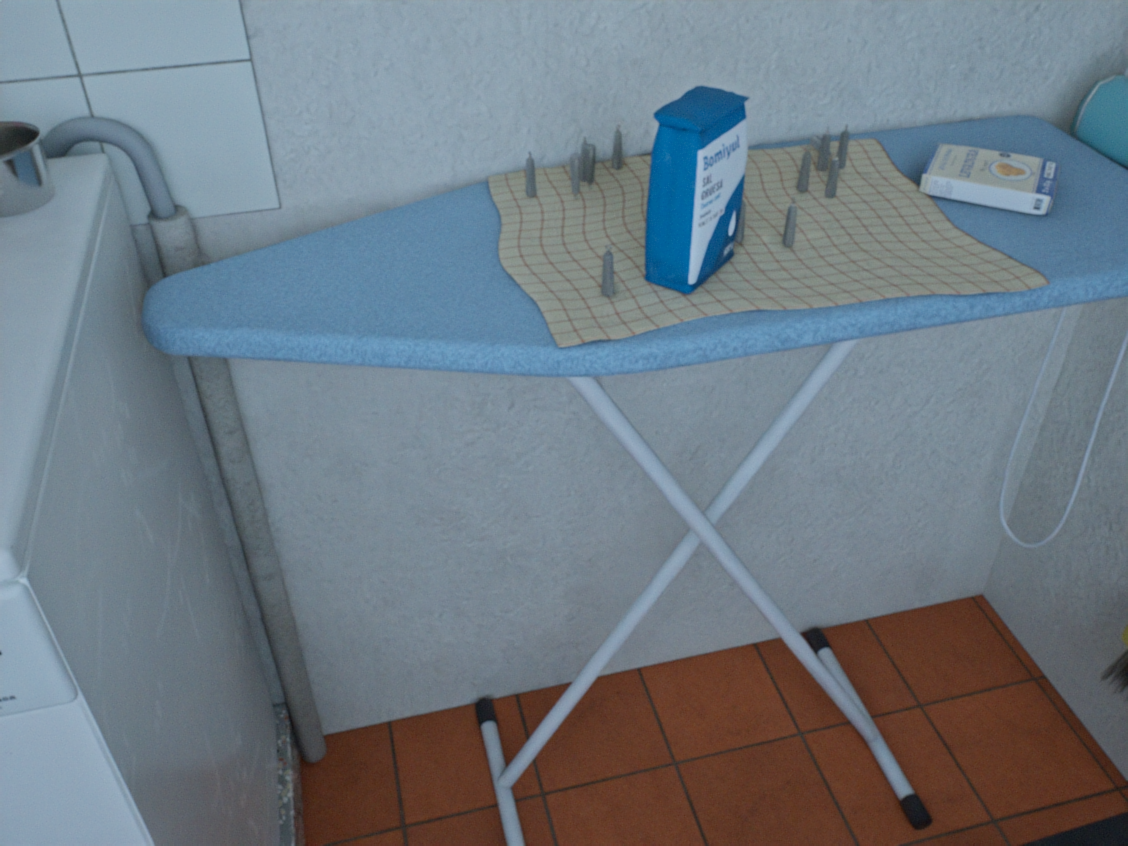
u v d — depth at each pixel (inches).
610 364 31.59
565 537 56.10
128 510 31.10
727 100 31.40
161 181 37.92
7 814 25.41
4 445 23.43
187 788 32.83
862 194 39.44
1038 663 64.40
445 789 58.07
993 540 66.00
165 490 37.02
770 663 64.86
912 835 55.56
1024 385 57.97
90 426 28.37
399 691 60.35
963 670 64.26
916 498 61.56
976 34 44.00
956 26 43.54
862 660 64.97
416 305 33.41
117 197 37.05
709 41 41.22
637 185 40.24
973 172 38.88
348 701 59.75
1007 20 43.97
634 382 50.79
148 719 29.42
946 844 55.13
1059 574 60.97
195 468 44.02
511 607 58.40
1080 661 60.36
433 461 50.62
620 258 35.59
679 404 52.39
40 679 22.80
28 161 32.22
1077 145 43.00
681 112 30.76
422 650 58.71
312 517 50.83
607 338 31.52
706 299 33.34
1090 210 38.25
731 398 53.03
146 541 32.78
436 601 56.59
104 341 31.57
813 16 41.68
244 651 49.26
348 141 40.00
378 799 57.62
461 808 57.12
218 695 40.74
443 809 57.09
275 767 53.26
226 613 45.87
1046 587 62.38
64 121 36.82
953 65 44.63
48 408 24.89
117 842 27.13
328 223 41.82
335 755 59.90
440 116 40.31
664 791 57.82
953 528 64.20
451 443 50.22
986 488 62.64
